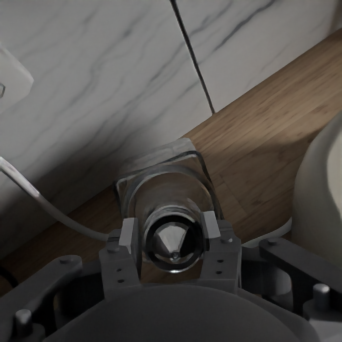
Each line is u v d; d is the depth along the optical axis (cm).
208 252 19.7
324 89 44.7
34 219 43.7
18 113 31.7
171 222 24.9
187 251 23.9
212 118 46.2
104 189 46.5
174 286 12.9
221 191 44.0
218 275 17.8
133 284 17.7
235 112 45.9
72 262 21.2
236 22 36.3
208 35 35.8
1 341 17.2
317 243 26.3
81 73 31.8
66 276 20.3
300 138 43.9
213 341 10.7
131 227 24.6
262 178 43.6
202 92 41.6
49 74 30.3
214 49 37.6
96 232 43.6
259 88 46.0
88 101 34.4
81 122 35.9
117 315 12.1
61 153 37.7
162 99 39.2
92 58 31.2
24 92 29.1
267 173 43.6
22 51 27.8
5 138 32.9
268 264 20.9
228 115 45.9
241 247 22.3
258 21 37.7
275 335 12.0
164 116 41.4
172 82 38.1
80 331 12.4
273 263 20.4
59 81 31.3
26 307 18.2
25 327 17.6
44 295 19.1
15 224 42.6
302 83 45.3
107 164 42.7
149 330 11.1
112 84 34.3
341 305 17.1
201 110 44.0
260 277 21.1
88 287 21.2
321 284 17.7
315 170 24.0
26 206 41.2
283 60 44.7
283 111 44.9
